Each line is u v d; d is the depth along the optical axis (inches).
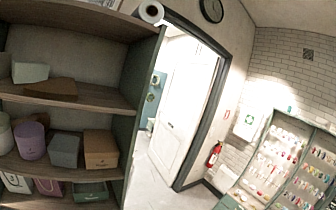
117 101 17.78
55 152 16.23
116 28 14.99
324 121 26.41
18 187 9.86
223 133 70.44
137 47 20.58
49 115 20.53
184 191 69.34
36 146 12.23
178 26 34.88
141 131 138.83
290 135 36.97
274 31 48.44
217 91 54.57
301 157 31.82
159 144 87.00
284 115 44.46
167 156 76.77
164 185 71.03
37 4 5.64
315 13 17.94
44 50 15.97
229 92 58.95
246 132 57.32
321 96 28.58
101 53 23.55
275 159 44.39
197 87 63.87
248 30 53.73
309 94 34.25
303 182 28.19
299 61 38.13
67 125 23.78
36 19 9.71
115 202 23.17
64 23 13.27
